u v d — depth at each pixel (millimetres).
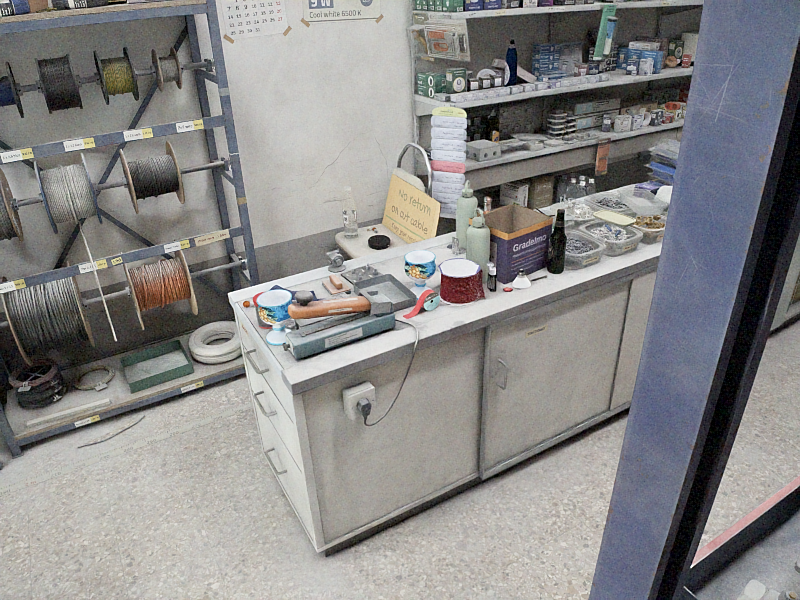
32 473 2432
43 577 1989
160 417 2734
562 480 2314
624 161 4402
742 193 287
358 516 2007
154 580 1978
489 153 3277
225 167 2658
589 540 2062
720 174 295
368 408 1726
